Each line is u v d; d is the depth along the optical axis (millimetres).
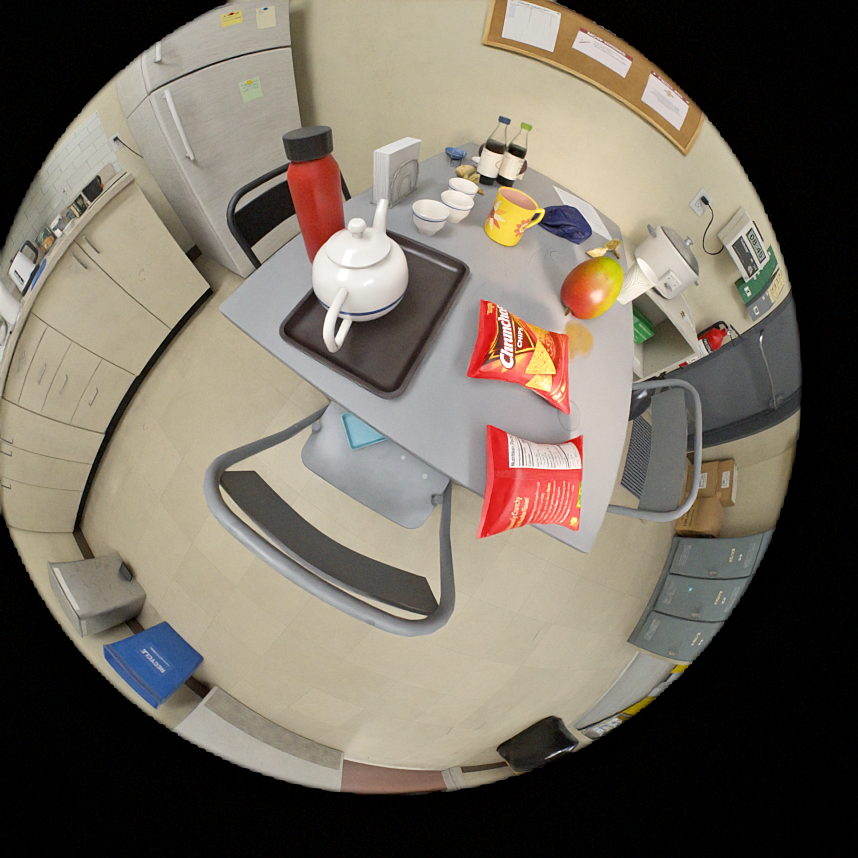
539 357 274
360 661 642
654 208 429
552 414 312
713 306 433
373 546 856
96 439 718
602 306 300
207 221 822
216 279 1266
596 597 733
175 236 1078
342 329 291
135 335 807
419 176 517
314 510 891
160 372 1034
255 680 513
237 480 289
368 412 299
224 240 933
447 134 719
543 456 239
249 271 1211
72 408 535
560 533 253
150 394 986
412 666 640
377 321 340
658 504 309
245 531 201
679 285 401
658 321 728
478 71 399
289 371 1086
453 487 956
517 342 279
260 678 526
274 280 363
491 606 763
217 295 1222
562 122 425
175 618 576
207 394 1018
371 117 773
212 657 524
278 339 326
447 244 414
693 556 522
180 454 904
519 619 728
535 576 810
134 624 431
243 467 923
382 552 849
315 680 571
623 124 271
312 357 300
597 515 260
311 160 203
